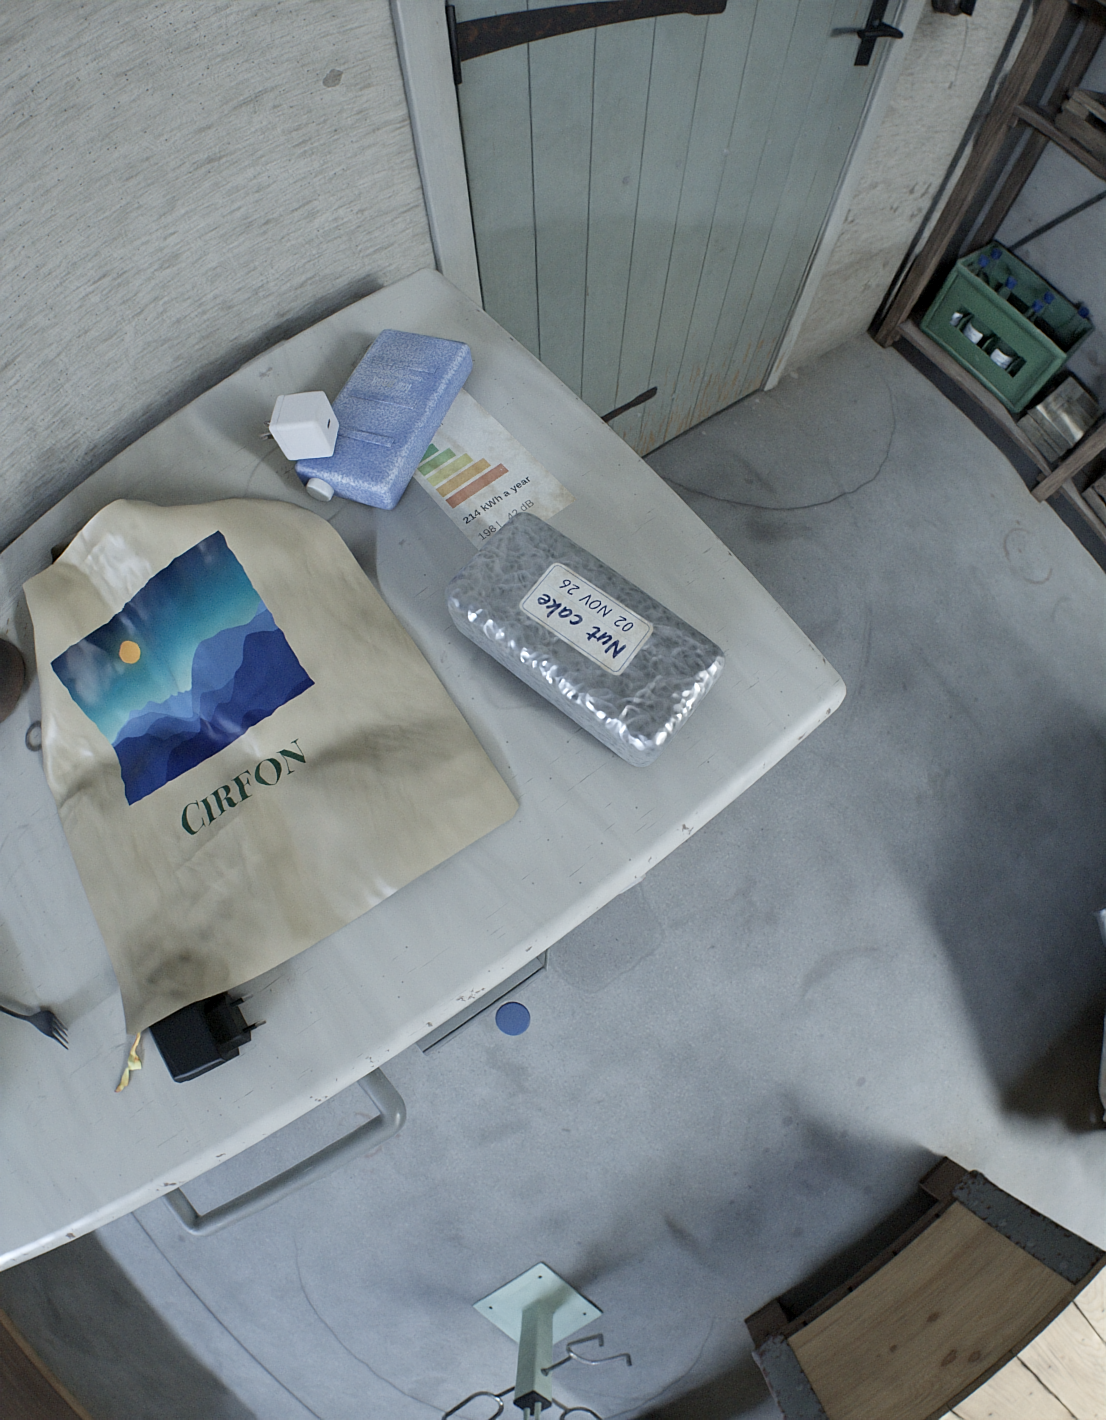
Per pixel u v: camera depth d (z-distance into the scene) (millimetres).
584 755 408
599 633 365
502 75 472
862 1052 1103
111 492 471
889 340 1596
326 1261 961
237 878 374
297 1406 810
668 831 395
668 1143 1058
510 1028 427
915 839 1229
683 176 746
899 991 1137
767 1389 849
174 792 394
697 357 1231
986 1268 661
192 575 387
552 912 380
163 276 457
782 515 1447
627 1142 1059
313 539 425
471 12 387
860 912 1188
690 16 486
